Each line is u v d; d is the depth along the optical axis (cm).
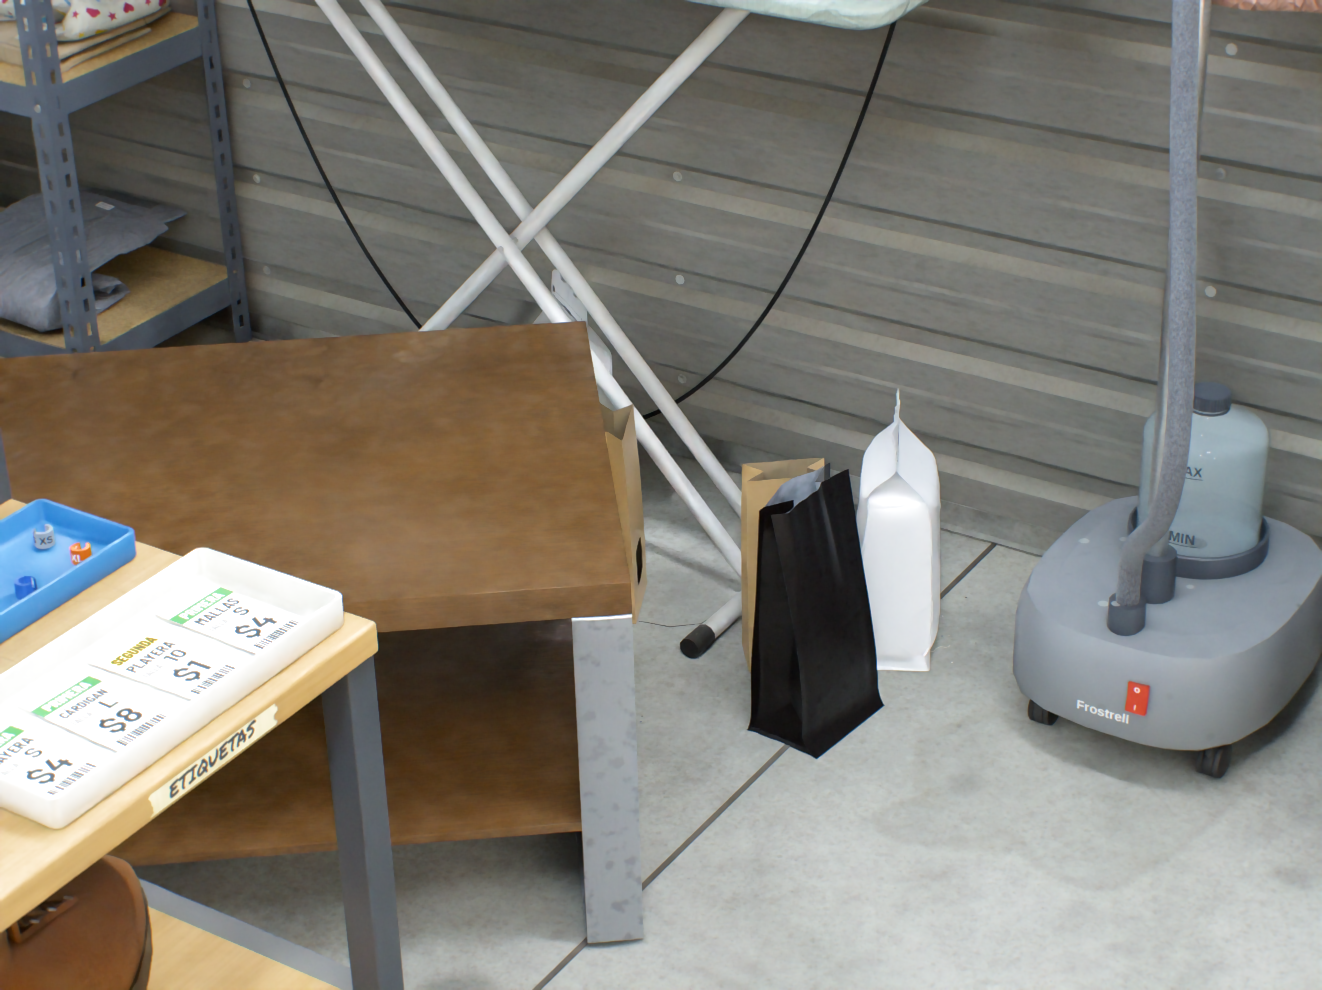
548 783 266.2
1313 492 311.4
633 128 311.4
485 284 335.8
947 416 336.6
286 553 253.2
